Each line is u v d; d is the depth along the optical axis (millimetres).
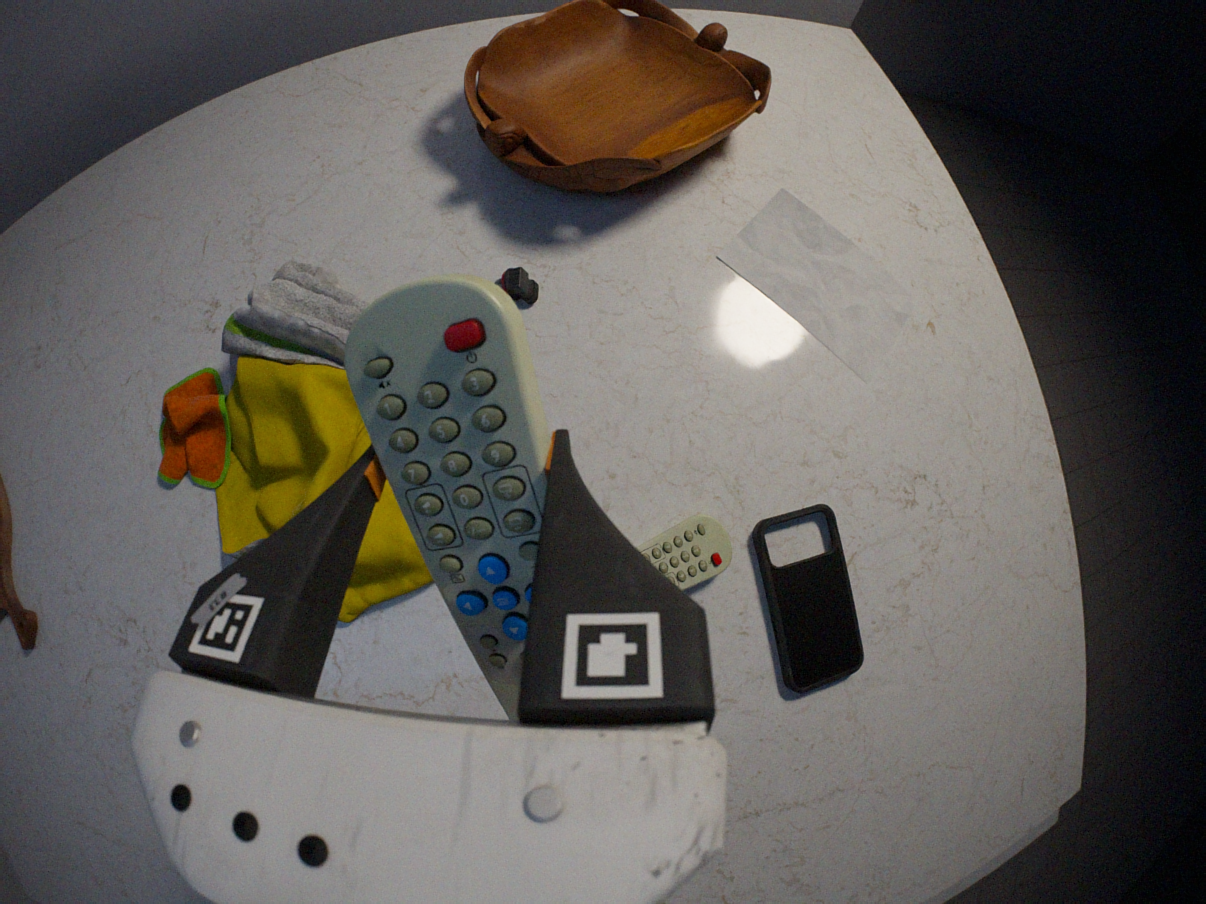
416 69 560
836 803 424
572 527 124
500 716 424
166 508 431
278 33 618
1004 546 489
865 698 447
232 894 51
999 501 498
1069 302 1551
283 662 99
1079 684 462
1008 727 447
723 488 477
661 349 499
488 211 517
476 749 76
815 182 560
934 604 470
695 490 475
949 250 561
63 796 329
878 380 512
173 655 94
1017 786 431
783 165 561
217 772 68
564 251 513
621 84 554
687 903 394
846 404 503
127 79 519
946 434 508
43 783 325
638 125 540
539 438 146
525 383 141
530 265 507
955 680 455
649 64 554
